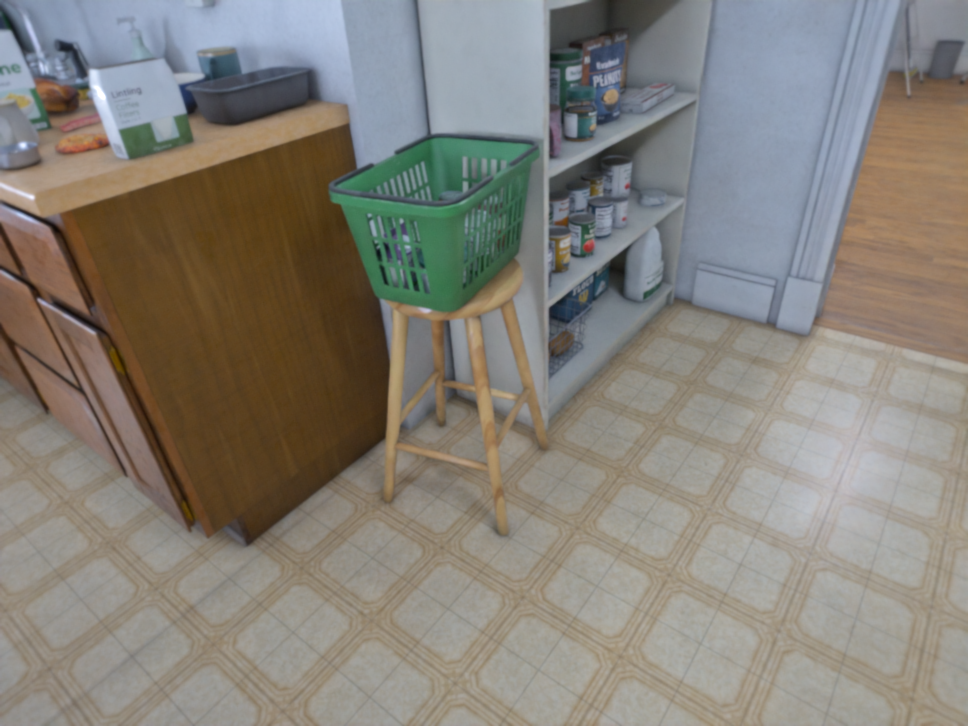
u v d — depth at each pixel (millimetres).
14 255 1240
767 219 2069
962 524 1460
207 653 1298
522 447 1764
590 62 1599
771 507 1534
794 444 1712
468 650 1271
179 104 1114
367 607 1367
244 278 1290
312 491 1651
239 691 1227
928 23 5286
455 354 1890
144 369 1179
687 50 1907
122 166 1048
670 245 2253
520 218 1352
